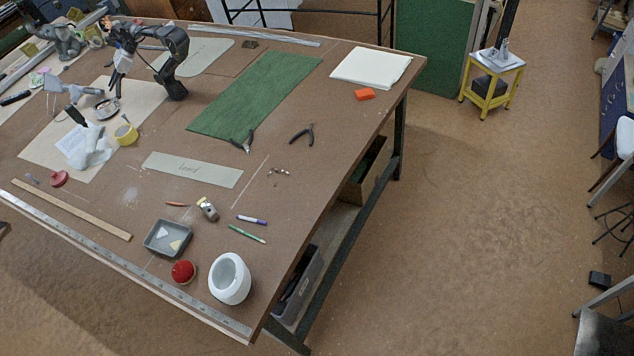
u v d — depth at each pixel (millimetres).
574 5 3620
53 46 1486
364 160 1908
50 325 1753
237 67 1362
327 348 1766
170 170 1105
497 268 1965
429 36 2115
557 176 2276
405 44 2248
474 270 1957
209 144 1157
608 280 1881
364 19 3151
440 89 2522
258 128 1186
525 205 2155
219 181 1079
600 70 2855
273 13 2383
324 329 1806
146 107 1267
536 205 2159
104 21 1490
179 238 987
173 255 962
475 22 2109
